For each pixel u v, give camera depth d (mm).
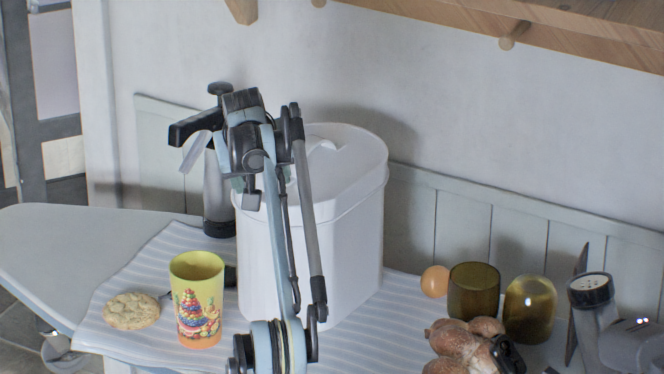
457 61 2443
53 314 2441
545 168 2457
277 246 1829
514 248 2548
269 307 2377
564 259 2512
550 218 2481
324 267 2343
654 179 2373
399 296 2477
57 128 3407
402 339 2383
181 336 2362
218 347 2366
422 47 2461
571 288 2072
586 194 2443
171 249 2588
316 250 1813
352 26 2505
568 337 2299
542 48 2361
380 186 2381
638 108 2330
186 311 2324
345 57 2539
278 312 2376
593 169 2416
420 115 2523
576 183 2443
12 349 3828
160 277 2520
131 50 2746
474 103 2464
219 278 2310
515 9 2129
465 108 2476
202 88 2710
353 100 2571
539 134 2434
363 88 2551
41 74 3586
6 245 2599
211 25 2638
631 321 1716
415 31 2454
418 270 2663
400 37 2472
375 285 2477
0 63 3634
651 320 2485
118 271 2533
